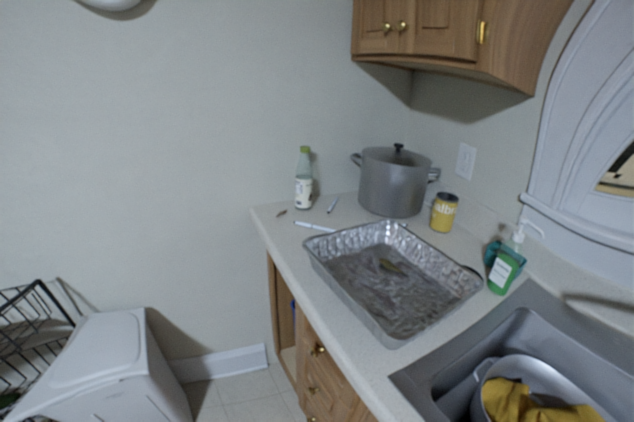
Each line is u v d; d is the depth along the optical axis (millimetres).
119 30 510
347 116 953
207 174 829
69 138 556
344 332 496
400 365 426
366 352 455
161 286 907
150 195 766
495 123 713
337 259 698
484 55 424
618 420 393
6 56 465
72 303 738
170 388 811
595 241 472
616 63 420
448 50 486
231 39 670
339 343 472
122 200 721
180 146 752
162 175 761
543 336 473
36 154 538
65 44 483
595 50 436
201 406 1032
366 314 456
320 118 914
